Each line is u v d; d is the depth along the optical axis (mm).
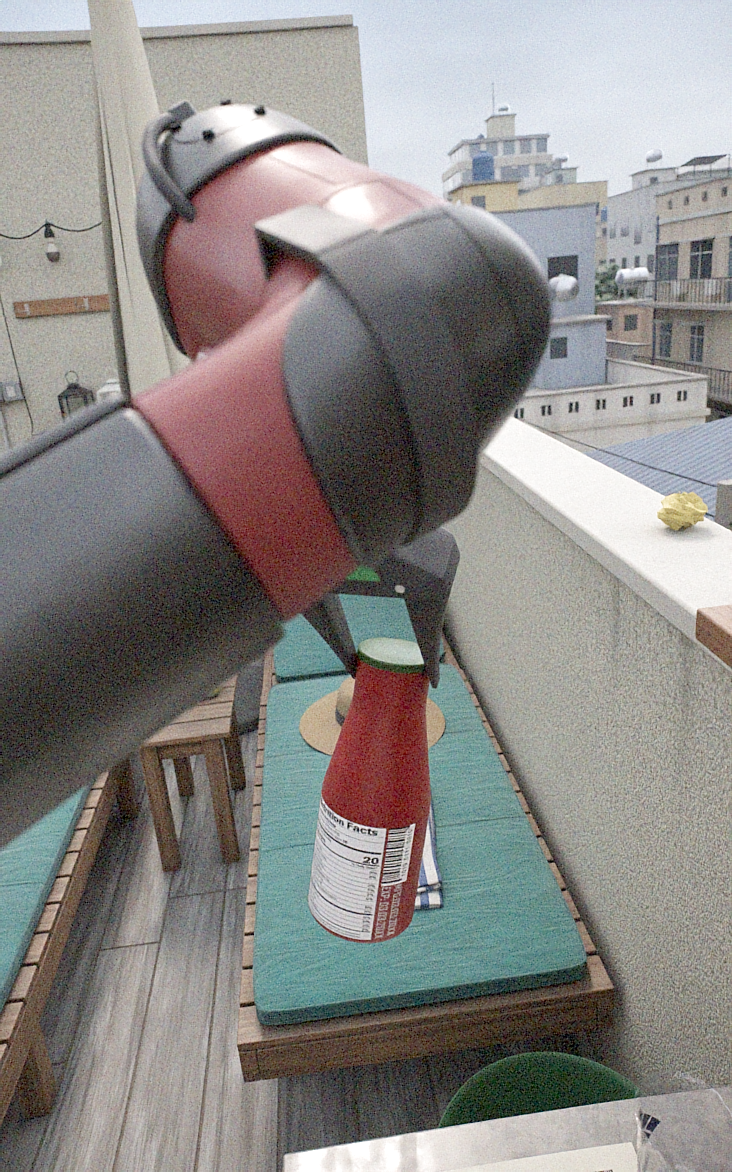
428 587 434
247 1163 1440
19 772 186
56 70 3386
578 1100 1191
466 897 1501
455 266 214
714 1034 1018
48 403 3816
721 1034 998
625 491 1407
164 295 317
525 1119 674
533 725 1756
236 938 1945
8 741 181
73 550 179
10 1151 1516
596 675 1307
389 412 202
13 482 185
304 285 211
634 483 1453
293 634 2565
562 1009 1340
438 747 1984
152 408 195
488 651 2146
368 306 200
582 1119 671
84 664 183
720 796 929
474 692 2427
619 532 1192
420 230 216
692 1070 1102
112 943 1963
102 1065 1648
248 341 202
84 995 1820
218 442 190
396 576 434
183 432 190
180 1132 1503
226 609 196
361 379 198
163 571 185
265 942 1441
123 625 184
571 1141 656
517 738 1925
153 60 3408
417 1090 1538
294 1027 1316
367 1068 1591
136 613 185
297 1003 1315
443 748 1977
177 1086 1588
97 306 3684
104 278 3664
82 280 3658
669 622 1012
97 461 185
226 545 190
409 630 2554
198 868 2197
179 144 294
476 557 2162
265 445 193
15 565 177
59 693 182
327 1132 1477
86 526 180
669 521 1163
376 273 204
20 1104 1547
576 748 1463
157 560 184
